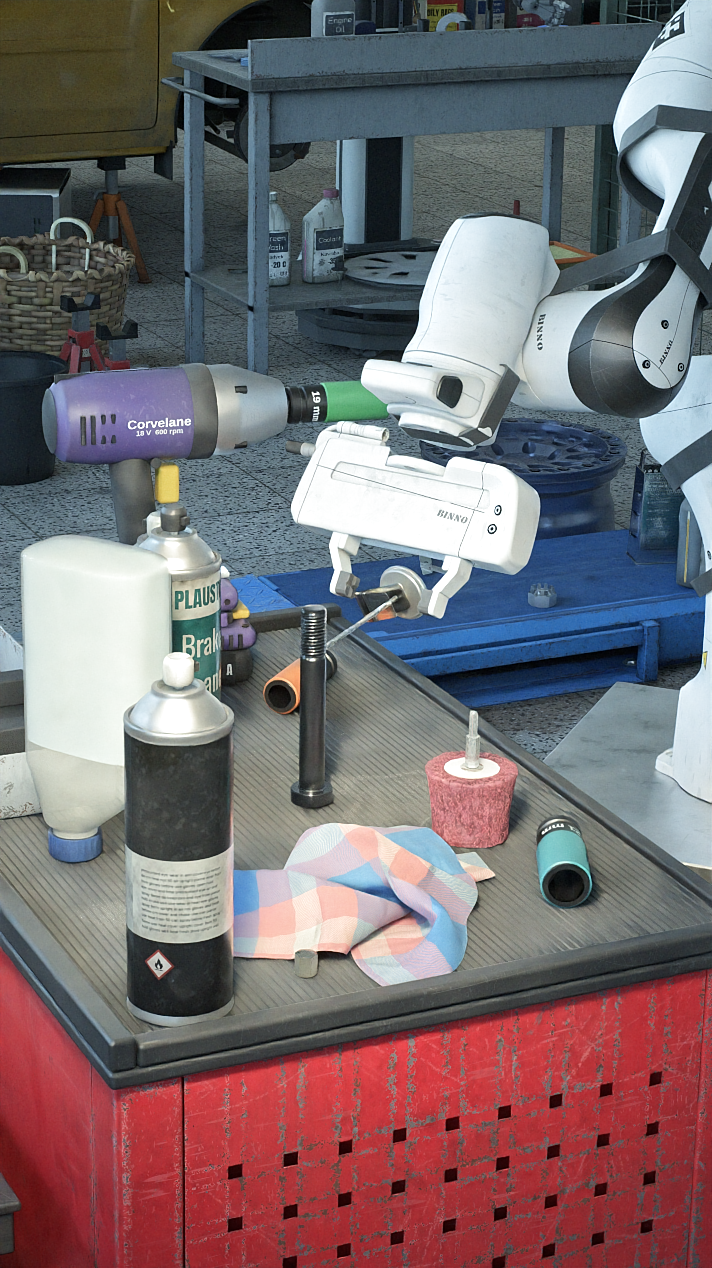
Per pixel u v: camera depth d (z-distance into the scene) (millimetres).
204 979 1713
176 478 2245
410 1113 1779
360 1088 1756
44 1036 1808
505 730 4919
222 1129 1721
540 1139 1832
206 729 1664
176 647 1960
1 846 1975
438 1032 1769
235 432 2218
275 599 5172
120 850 1974
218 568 1967
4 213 8071
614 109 6896
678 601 5195
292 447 2228
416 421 2149
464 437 2149
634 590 5244
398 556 5855
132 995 1729
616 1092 1847
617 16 7397
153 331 7748
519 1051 1801
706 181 2196
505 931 1857
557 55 6742
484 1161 1817
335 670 2288
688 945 1825
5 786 2011
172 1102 1698
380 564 5368
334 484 2184
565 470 5638
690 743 2508
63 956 1768
